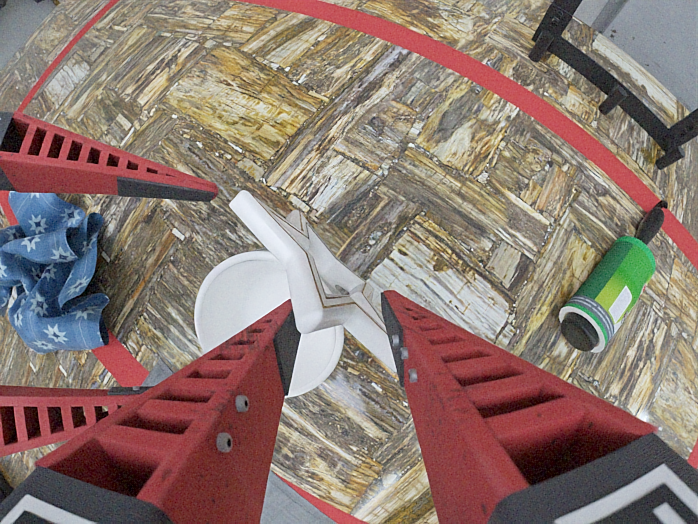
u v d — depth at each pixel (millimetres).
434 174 260
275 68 284
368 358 238
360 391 235
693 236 244
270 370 64
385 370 237
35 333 187
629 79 282
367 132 268
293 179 262
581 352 232
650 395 220
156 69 295
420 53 283
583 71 273
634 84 280
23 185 72
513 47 286
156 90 288
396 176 260
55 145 74
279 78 281
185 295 250
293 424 231
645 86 281
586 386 227
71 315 204
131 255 257
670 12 296
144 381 237
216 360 55
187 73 290
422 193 258
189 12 313
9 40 568
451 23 292
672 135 236
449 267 248
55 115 298
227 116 276
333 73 280
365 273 249
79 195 271
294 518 216
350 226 255
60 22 353
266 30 296
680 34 314
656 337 229
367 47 286
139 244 258
